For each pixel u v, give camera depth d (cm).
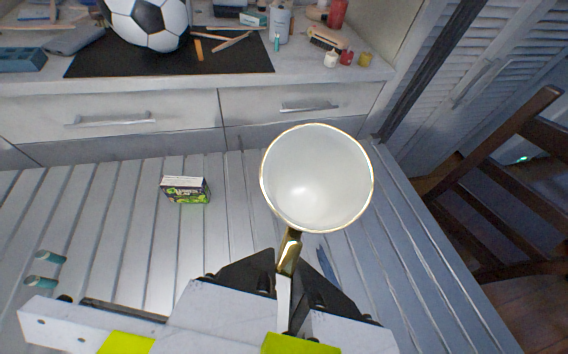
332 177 21.9
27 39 52.1
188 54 55.8
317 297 11.7
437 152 123.2
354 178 17.6
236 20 73.7
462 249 125.0
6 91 43.0
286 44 66.7
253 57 58.7
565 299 114.2
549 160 184.4
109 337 7.3
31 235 39.9
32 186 45.6
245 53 59.5
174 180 42.2
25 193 44.6
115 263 38.7
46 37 53.6
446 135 109.0
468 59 71.0
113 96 51.4
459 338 37.7
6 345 30.9
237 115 65.3
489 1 56.3
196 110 60.3
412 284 43.0
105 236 41.3
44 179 46.9
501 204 91.0
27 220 41.4
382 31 67.7
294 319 11.8
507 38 67.4
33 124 52.1
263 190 14.8
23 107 48.4
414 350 35.9
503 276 75.0
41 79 43.8
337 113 75.6
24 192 44.7
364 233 49.0
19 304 33.8
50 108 50.1
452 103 84.1
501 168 63.2
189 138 67.9
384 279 42.3
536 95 49.8
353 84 66.9
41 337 7.9
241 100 61.3
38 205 43.4
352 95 70.5
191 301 8.5
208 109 61.0
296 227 14.1
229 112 63.7
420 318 38.9
